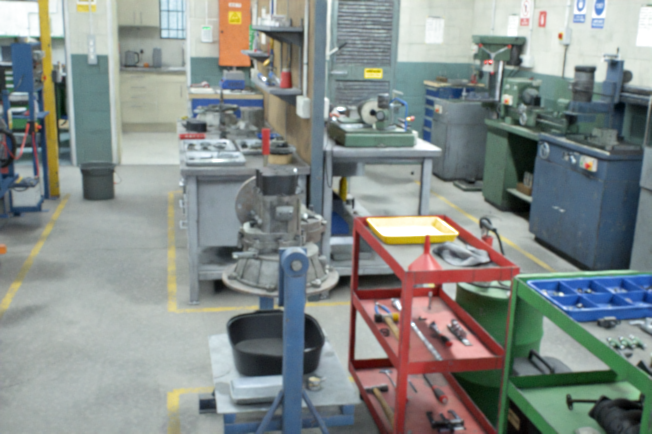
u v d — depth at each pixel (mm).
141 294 4409
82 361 3527
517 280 2261
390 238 2825
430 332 2850
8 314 4051
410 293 2420
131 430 2951
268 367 2655
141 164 8340
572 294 2214
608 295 2196
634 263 4560
